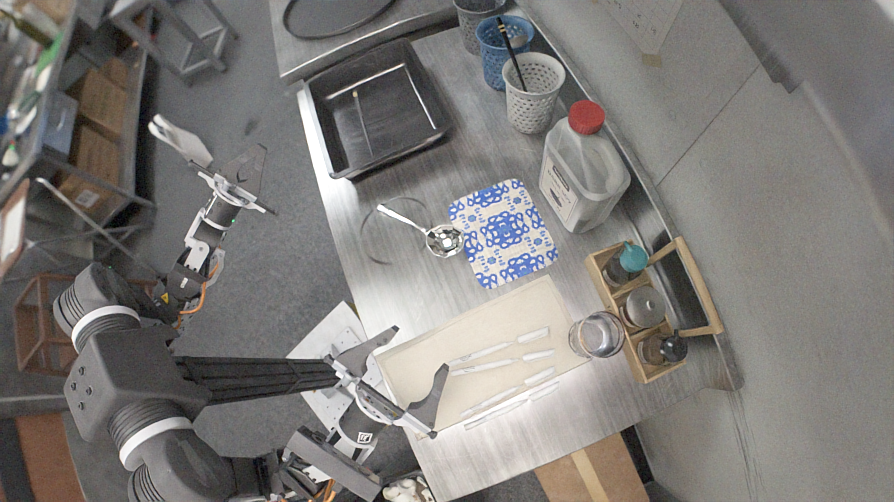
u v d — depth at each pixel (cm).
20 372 82.8
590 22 45.9
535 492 143.4
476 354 60.7
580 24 48.6
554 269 63.0
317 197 154.4
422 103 65.8
